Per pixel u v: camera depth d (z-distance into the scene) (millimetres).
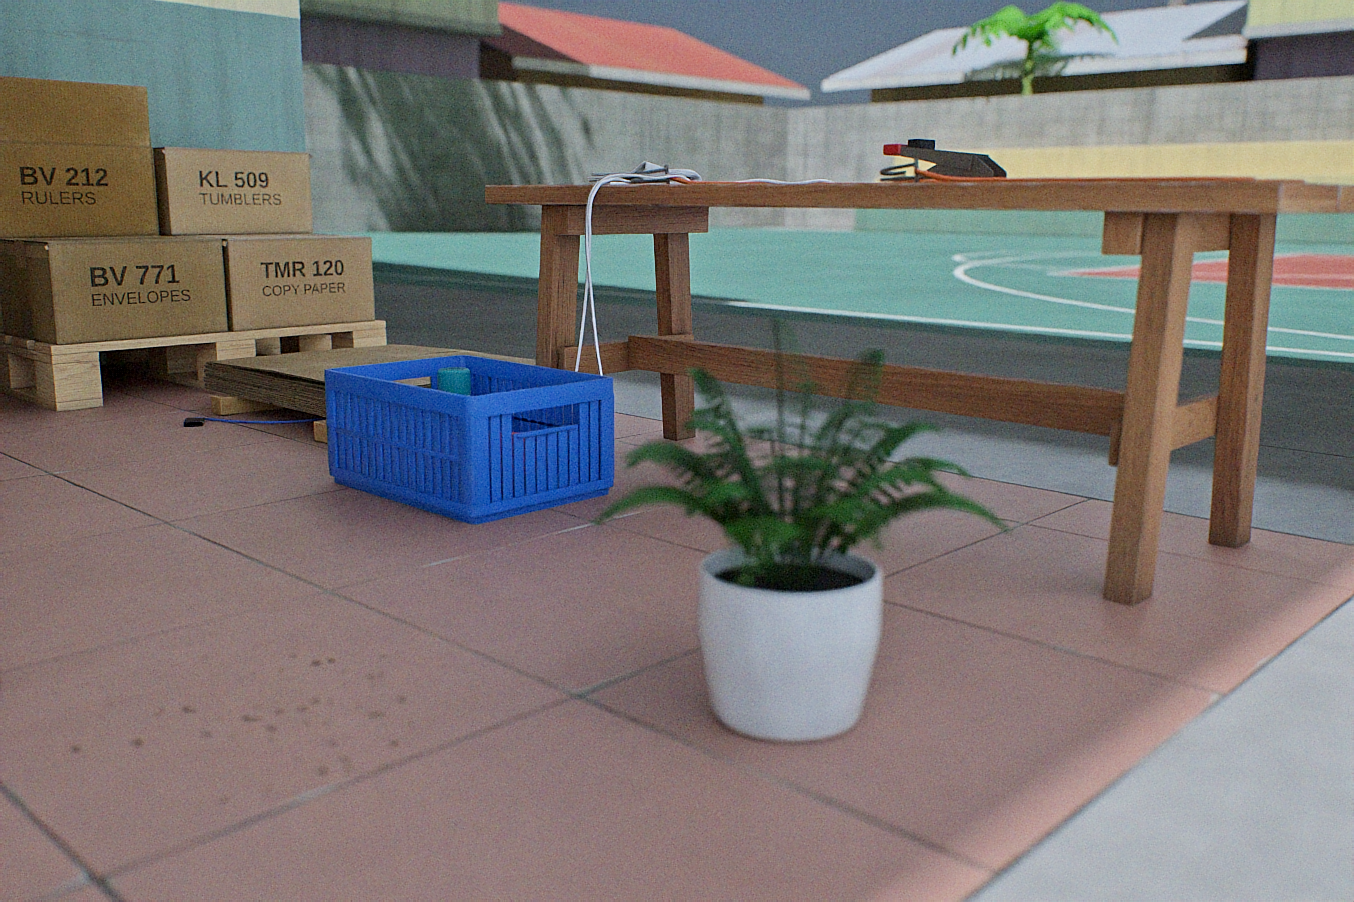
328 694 1031
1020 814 838
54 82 2558
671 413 2133
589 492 1716
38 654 1116
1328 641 1178
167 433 2166
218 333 2592
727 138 19880
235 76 3188
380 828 813
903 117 19357
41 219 2584
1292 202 1142
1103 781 888
